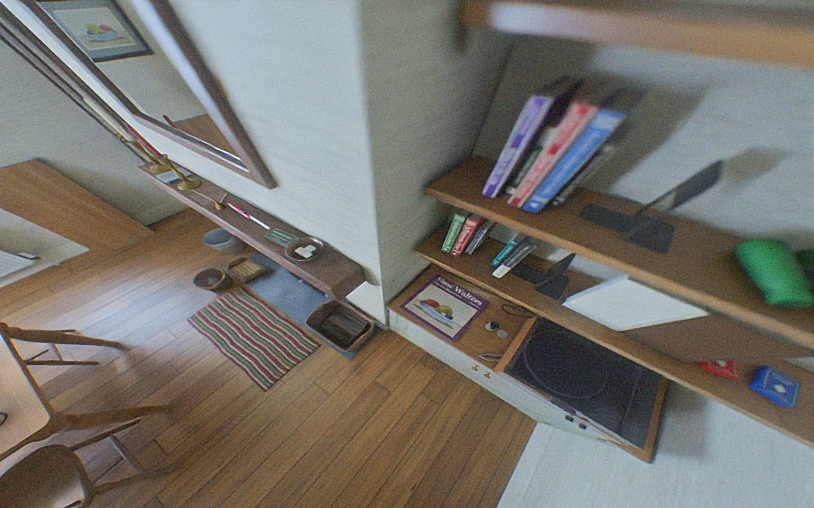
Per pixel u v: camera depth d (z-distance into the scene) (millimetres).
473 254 855
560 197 504
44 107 1594
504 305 1202
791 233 460
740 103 376
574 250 480
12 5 731
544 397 867
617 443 870
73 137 1763
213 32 348
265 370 1636
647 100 428
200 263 2183
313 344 1748
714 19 216
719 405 815
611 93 381
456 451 1395
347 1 221
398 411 1510
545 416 1268
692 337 562
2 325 1214
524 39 453
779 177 414
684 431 842
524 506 1145
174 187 1100
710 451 747
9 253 1859
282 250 883
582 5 260
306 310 1908
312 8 243
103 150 1914
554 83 402
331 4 230
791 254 400
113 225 2147
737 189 454
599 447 1056
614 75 426
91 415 1089
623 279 545
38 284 2013
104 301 1931
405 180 508
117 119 1339
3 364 992
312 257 855
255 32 306
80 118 1730
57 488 970
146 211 2392
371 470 1335
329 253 879
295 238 891
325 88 315
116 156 1989
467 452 1393
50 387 1550
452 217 971
